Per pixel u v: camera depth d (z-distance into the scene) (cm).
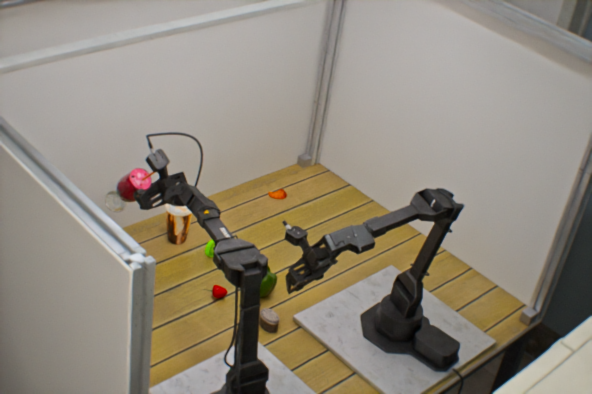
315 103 306.1
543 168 247.9
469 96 260.2
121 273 125.1
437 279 271.8
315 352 237.1
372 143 296.7
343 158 309.7
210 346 233.4
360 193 306.8
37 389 168.2
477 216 271.6
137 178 231.4
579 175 234.9
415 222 292.5
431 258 233.2
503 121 253.6
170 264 259.7
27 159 142.8
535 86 241.8
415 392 227.3
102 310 133.8
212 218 208.0
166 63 250.4
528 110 246.0
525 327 258.0
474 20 250.6
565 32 228.5
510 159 255.7
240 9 204.7
